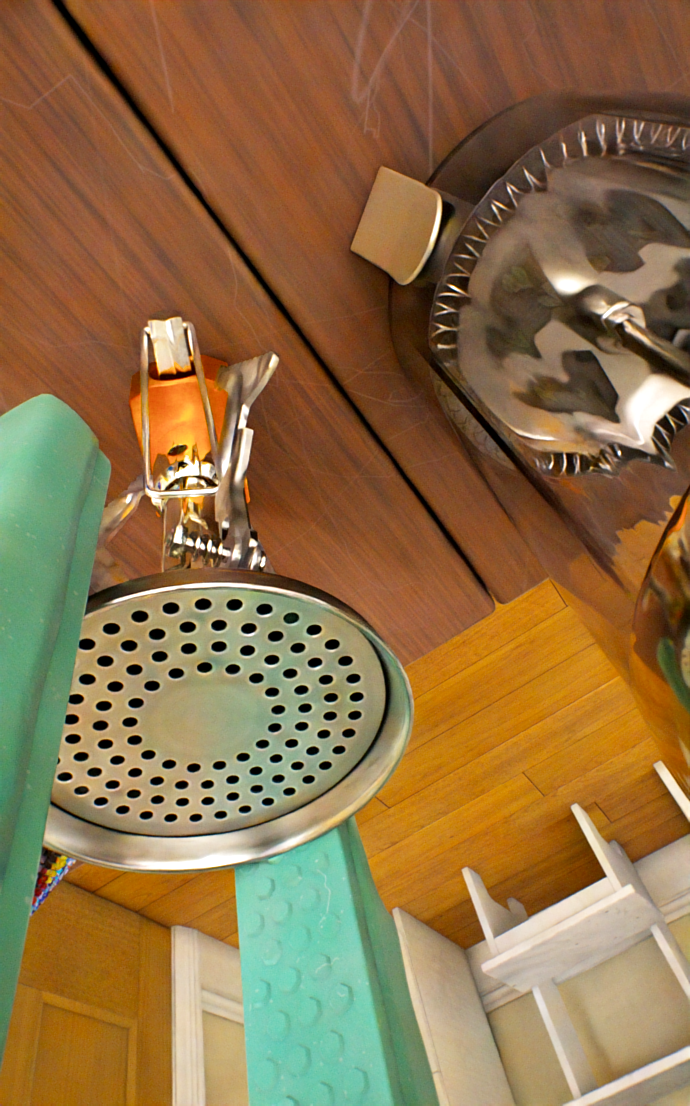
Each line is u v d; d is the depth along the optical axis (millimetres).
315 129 129
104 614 72
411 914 1882
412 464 176
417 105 130
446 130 134
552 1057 1803
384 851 1673
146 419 120
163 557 108
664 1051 1686
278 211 136
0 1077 1138
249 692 84
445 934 1992
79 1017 1334
